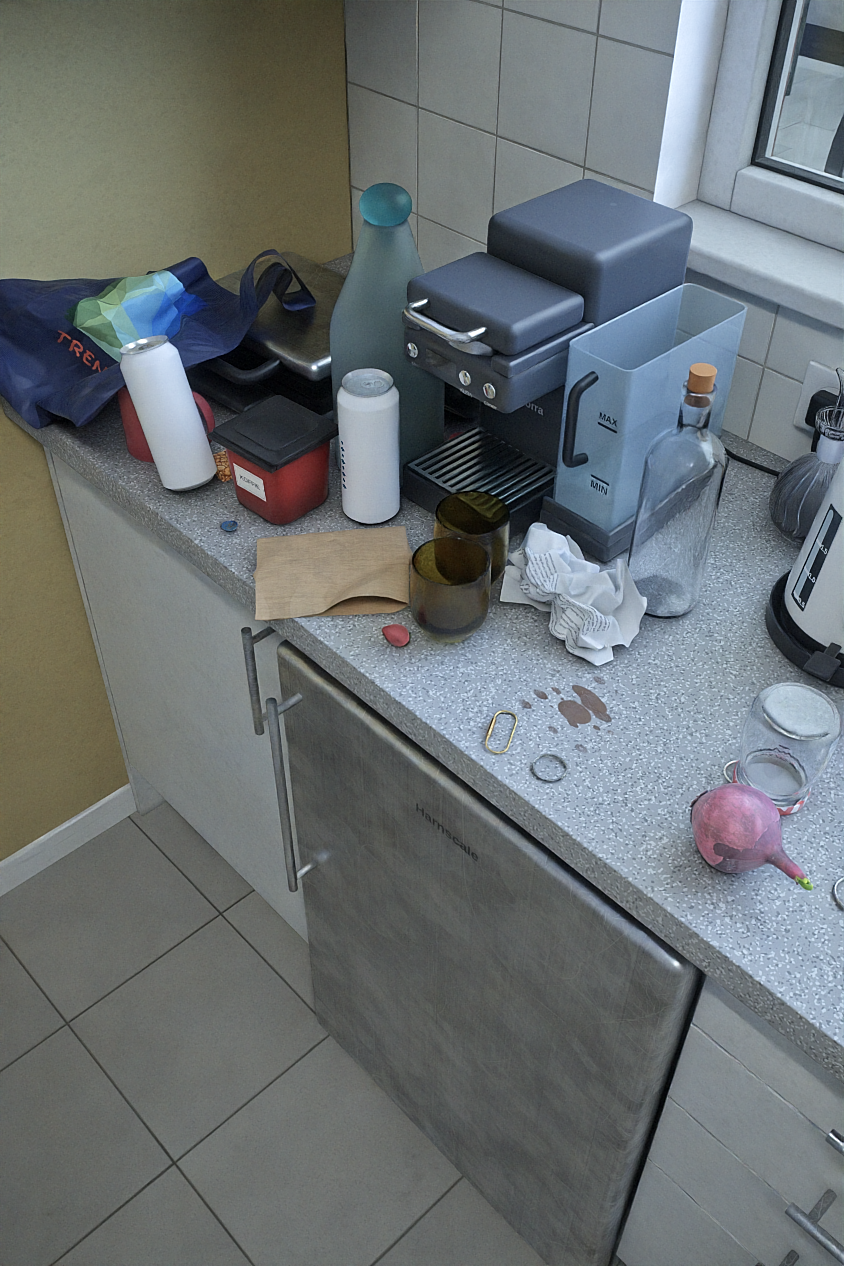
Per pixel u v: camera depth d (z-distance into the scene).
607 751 1.043
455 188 1.593
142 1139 1.692
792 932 0.904
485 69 1.455
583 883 1.014
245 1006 1.850
